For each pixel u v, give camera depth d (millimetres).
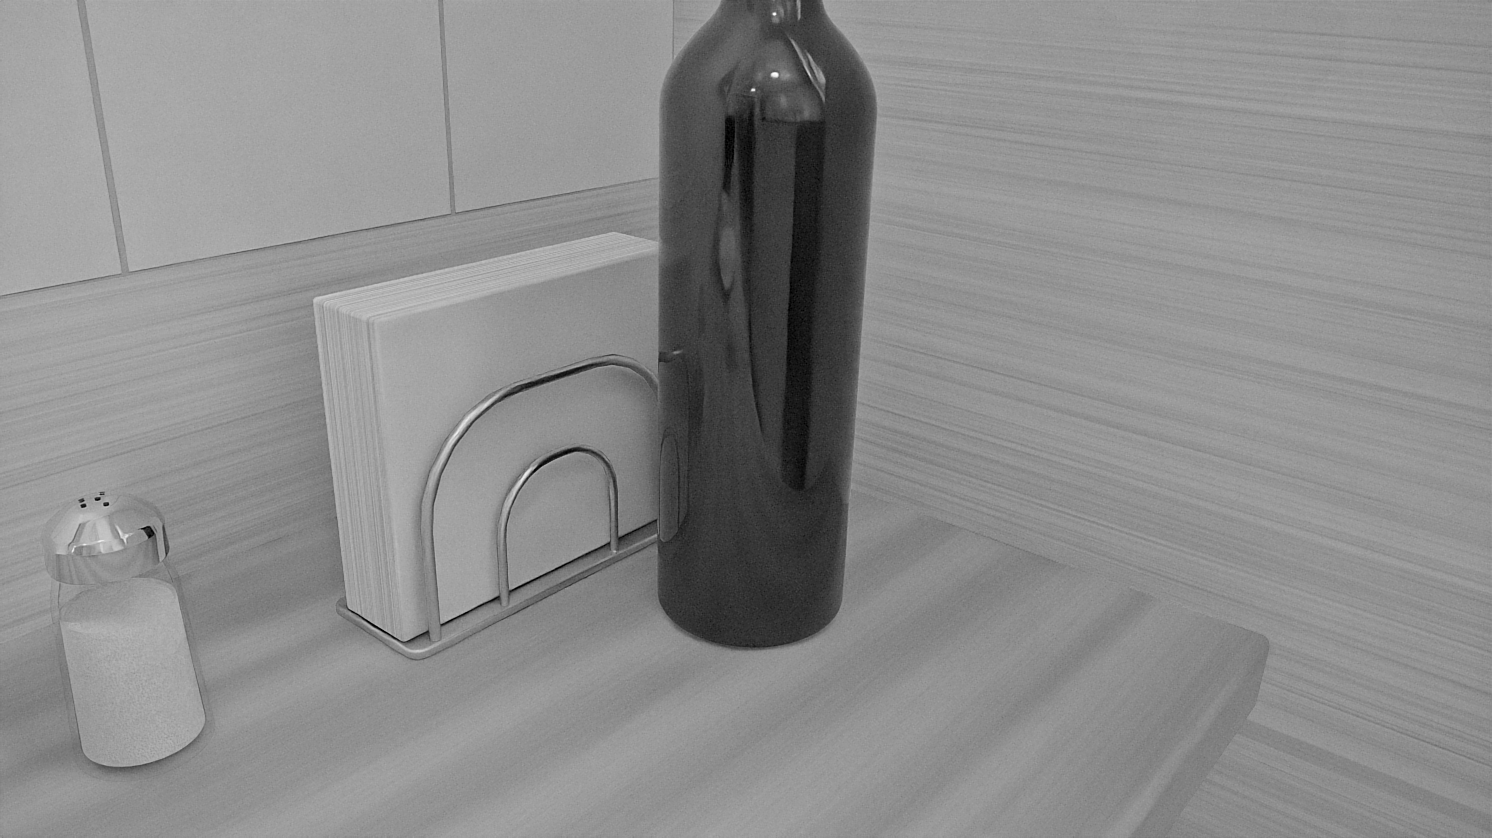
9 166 388
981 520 578
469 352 413
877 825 350
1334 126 429
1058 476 544
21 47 381
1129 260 493
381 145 497
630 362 470
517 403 437
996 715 403
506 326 423
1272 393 471
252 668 414
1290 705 502
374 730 384
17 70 382
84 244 413
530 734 385
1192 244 475
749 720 396
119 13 402
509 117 547
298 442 504
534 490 457
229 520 488
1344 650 480
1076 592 483
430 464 412
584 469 476
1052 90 494
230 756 369
